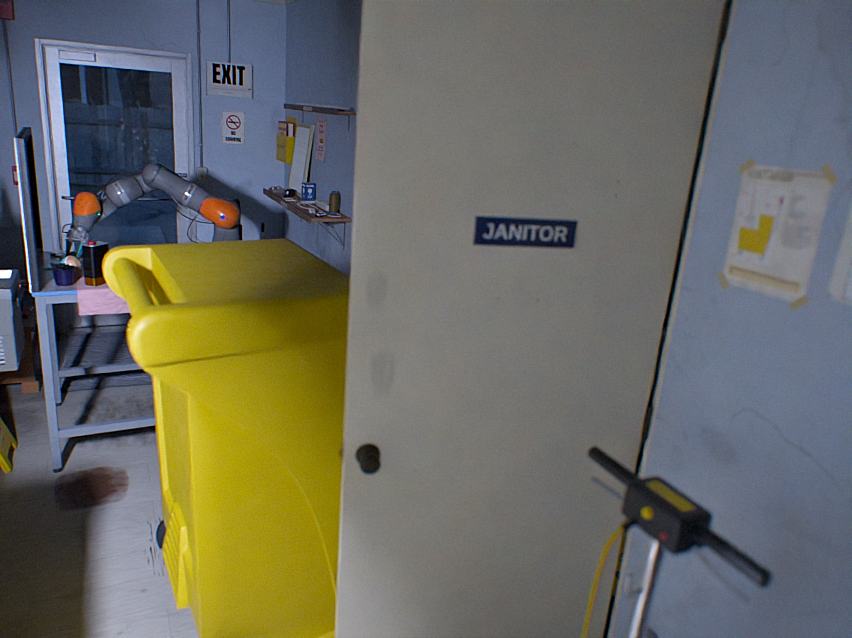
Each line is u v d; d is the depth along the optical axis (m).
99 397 4.038
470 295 1.629
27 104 4.492
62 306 4.950
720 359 1.617
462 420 1.733
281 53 5.084
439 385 1.688
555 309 1.687
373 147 1.474
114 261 2.224
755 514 1.555
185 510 2.167
